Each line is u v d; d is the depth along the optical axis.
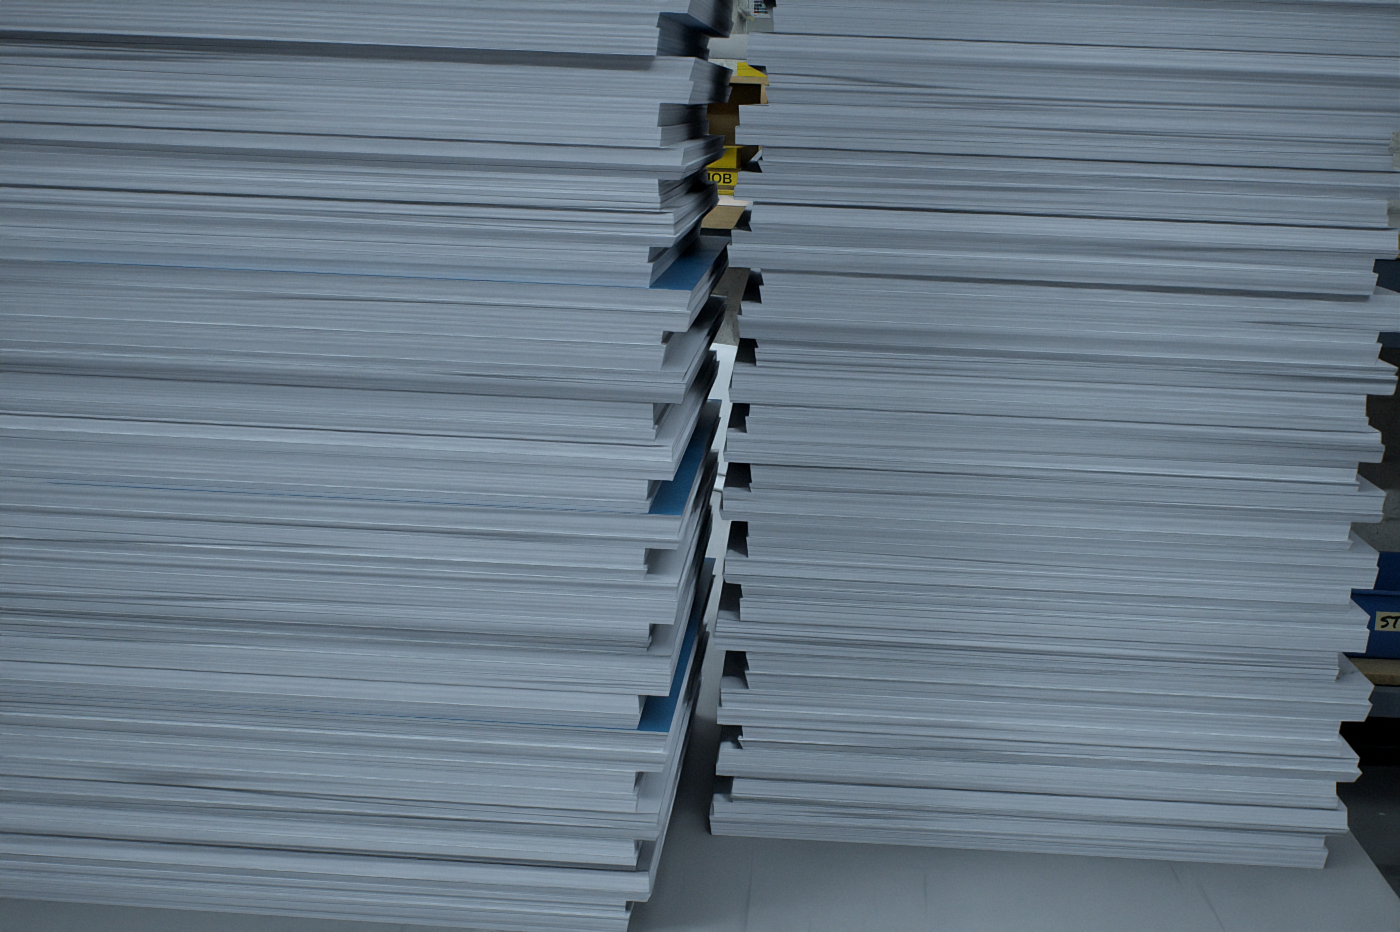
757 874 0.422
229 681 0.384
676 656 0.394
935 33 0.413
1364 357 0.421
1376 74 0.409
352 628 0.381
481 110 0.366
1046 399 0.426
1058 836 0.440
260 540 0.379
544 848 0.386
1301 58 0.410
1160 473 0.426
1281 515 0.427
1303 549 0.428
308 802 0.388
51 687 0.386
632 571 0.376
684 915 0.400
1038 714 0.436
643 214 0.367
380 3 0.361
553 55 0.363
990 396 0.426
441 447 0.375
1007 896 0.416
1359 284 0.416
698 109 0.474
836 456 0.430
